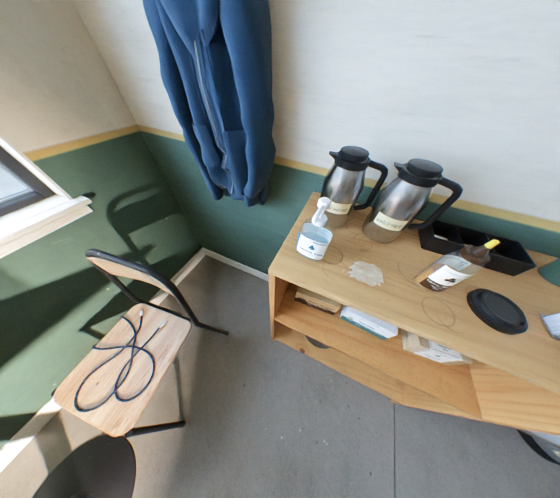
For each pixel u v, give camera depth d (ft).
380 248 1.533
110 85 2.165
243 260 4.419
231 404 3.007
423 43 1.067
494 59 1.007
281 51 1.355
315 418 2.940
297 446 2.721
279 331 3.476
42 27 1.627
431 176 1.099
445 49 1.050
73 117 1.980
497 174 1.347
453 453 2.750
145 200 3.032
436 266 1.183
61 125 1.921
